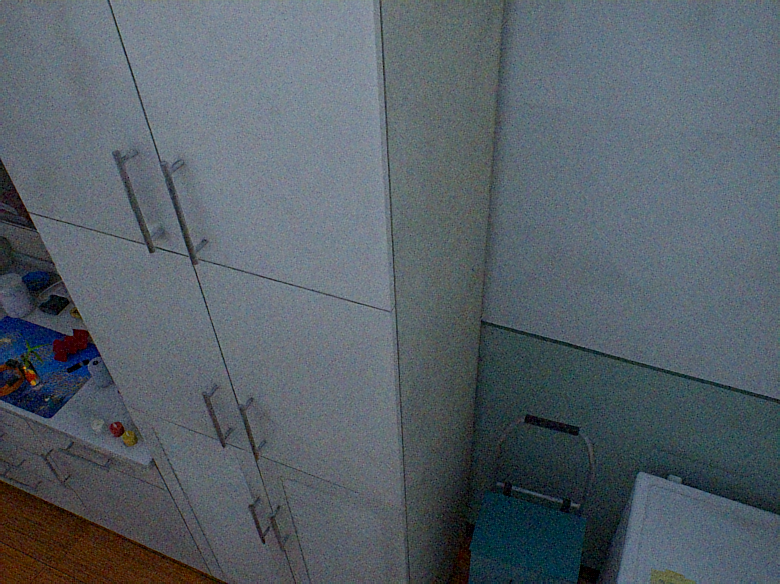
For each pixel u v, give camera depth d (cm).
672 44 118.0
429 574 207.4
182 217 107.7
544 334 176.7
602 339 169.6
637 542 171.0
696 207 136.1
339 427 138.8
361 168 91.2
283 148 94.6
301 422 144.0
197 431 168.6
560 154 140.7
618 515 215.9
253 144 96.4
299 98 87.7
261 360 134.1
